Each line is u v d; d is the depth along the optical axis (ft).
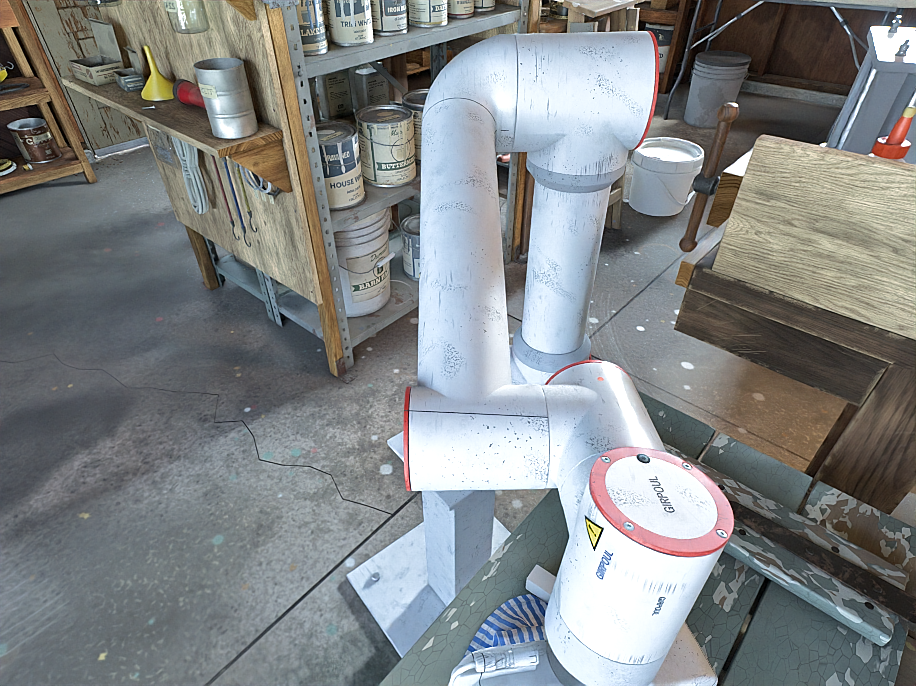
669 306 7.060
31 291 7.391
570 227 2.236
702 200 3.686
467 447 1.305
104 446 5.411
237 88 4.082
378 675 3.861
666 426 2.563
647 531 0.995
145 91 4.910
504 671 1.287
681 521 1.024
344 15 4.604
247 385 6.027
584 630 1.151
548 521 2.191
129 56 5.185
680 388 5.946
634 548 0.994
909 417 2.303
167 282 7.544
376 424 5.587
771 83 13.304
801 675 1.787
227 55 4.393
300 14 4.326
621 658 1.136
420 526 4.668
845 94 12.533
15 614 4.224
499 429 1.311
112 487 5.053
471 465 1.314
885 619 1.857
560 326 2.540
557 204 2.196
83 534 4.705
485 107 1.895
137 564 4.496
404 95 6.064
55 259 7.989
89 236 8.487
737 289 2.422
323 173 5.156
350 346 6.090
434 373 1.412
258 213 5.325
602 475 1.100
